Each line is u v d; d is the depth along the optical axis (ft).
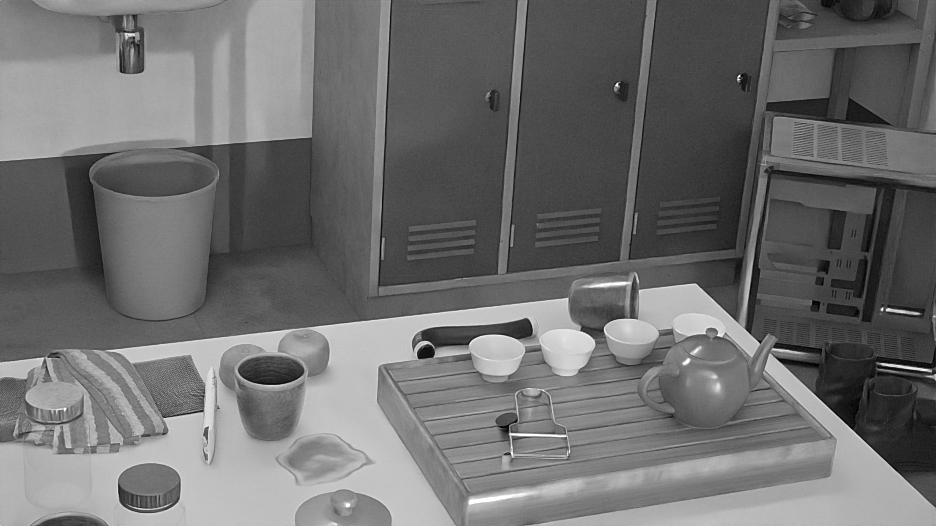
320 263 13.605
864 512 6.372
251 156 13.413
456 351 7.281
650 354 7.034
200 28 12.850
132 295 12.504
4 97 12.557
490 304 12.997
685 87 12.724
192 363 7.041
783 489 6.478
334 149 12.960
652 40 12.482
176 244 12.337
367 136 12.179
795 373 12.469
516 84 12.234
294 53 13.186
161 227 12.228
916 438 11.250
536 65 12.226
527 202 12.664
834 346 11.596
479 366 6.708
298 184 13.649
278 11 13.004
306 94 13.358
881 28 13.670
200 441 6.533
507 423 6.390
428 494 6.305
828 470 6.547
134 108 12.929
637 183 12.931
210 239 12.689
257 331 12.548
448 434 6.389
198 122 13.149
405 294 12.707
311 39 13.186
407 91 11.965
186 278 12.530
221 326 12.583
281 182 13.591
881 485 6.544
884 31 13.605
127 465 6.357
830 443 6.494
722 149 13.061
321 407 6.808
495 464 6.225
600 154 12.710
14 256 13.084
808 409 7.023
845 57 14.750
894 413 11.053
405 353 7.239
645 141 12.797
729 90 12.866
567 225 12.845
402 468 6.450
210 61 12.982
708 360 6.421
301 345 6.944
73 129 12.834
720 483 6.388
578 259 13.023
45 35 12.474
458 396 6.641
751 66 12.845
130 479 5.555
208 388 6.600
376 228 12.323
